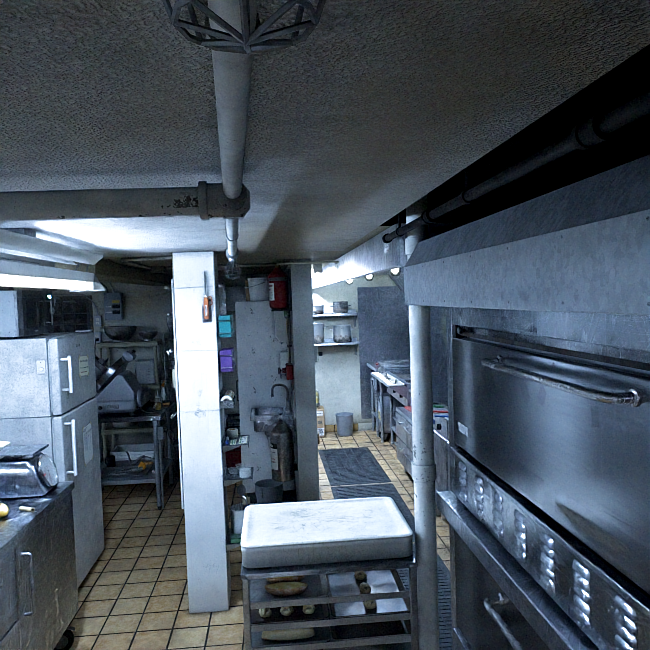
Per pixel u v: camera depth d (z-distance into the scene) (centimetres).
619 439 115.3
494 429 181.1
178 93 82.4
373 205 191.4
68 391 376.7
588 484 127.5
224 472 357.9
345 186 156.6
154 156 117.4
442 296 178.7
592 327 124.6
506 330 170.4
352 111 93.2
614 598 119.0
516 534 166.1
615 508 117.6
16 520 264.4
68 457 372.1
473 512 204.2
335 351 810.4
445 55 72.5
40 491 295.2
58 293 641.5
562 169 225.6
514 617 171.1
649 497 106.7
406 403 631.2
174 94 82.8
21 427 360.8
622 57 75.0
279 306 452.4
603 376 120.0
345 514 258.0
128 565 421.5
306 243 317.4
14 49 66.6
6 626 238.8
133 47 67.1
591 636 129.0
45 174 130.0
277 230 252.2
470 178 237.1
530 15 62.7
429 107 92.5
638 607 109.2
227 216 130.7
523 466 160.8
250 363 534.3
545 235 110.7
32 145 106.4
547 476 146.7
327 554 230.4
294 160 125.0
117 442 653.4
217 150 114.4
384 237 244.0
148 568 415.6
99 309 645.8
